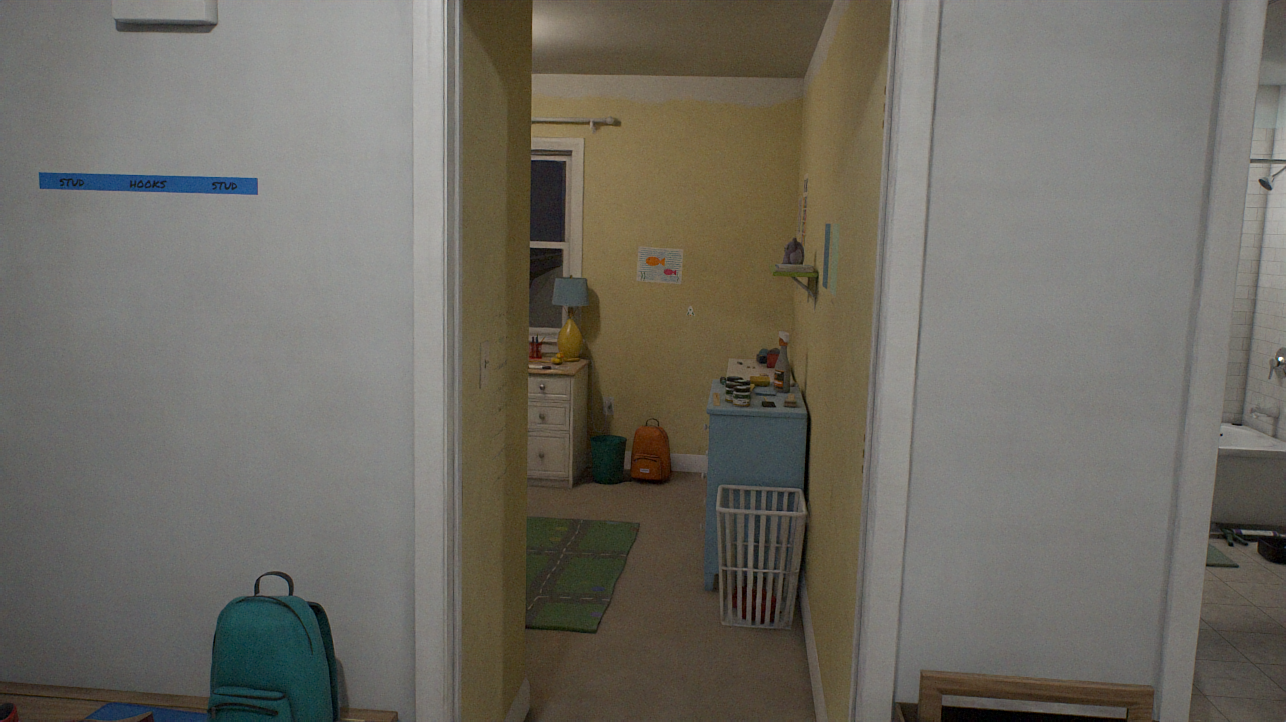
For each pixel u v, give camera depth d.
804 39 4.698
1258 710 3.343
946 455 2.072
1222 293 1.964
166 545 2.270
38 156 2.174
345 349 2.166
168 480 2.248
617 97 6.052
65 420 2.252
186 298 2.185
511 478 2.880
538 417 5.802
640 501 5.615
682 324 6.202
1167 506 2.042
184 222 2.162
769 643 3.764
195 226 2.161
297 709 1.980
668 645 3.720
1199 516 2.027
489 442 2.608
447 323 2.143
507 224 2.705
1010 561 2.089
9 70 2.153
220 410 2.213
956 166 1.992
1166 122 1.943
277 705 1.941
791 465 4.168
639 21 4.386
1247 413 5.884
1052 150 1.970
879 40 2.415
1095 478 2.049
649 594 4.222
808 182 5.057
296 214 2.136
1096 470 2.046
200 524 2.255
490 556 2.670
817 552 3.582
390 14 2.059
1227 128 1.918
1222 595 4.406
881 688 2.137
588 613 3.969
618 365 6.276
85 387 2.237
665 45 4.967
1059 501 2.062
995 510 2.078
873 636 2.128
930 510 2.091
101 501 2.271
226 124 2.123
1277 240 5.631
